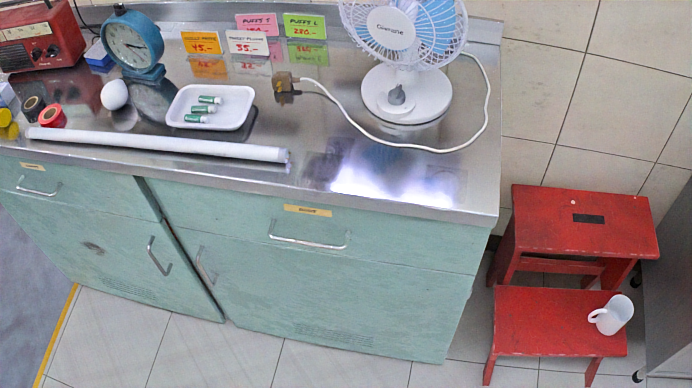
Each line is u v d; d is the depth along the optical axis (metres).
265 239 1.015
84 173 0.976
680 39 0.874
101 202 1.063
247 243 1.047
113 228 1.158
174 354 1.538
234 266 1.155
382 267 1.002
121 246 1.234
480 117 0.898
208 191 0.918
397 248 0.932
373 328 1.274
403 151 0.861
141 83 1.023
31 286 1.704
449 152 0.854
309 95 0.957
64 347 1.554
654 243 1.101
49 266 1.755
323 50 1.036
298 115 0.927
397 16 0.718
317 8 1.053
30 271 1.744
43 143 0.944
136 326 1.601
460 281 0.982
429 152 0.856
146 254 1.232
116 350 1.549
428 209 0.797
